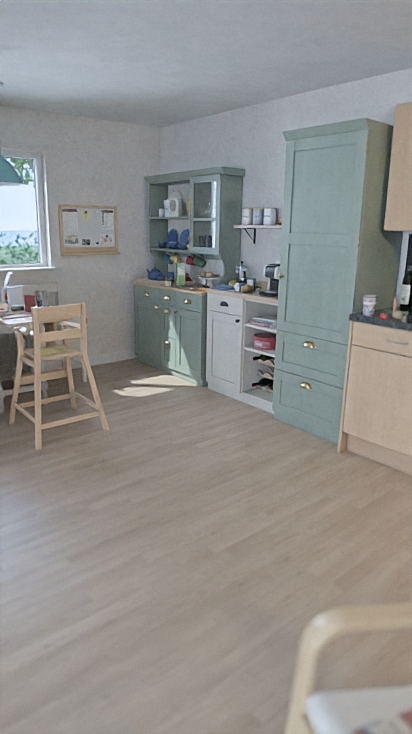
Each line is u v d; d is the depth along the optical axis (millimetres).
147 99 3873
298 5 2166
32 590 1912
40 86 3502
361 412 2994
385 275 3161
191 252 4515
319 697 1040
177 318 4544
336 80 3270
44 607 1825
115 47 2733
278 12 2246
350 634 1722
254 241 4241
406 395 2741
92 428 3505
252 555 2156
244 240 4341
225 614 1814
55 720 1386
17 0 2128
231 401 4108
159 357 4889
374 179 2859
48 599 1867
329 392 3253
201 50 2772
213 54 2835
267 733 1362
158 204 4995
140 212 5078
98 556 2129
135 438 3352
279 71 3120
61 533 2285
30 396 4143
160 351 4857
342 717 990
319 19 2309
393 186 2861
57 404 3968
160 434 3425
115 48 2749
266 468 2959
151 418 3711
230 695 1483
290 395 3539
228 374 4144
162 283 4715
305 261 3234
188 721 1396
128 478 2812
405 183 2801
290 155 3168
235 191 4192
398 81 3036
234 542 2246
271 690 1501
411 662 1601
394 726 951
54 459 3023
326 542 2252
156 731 1364
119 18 2339
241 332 3922
